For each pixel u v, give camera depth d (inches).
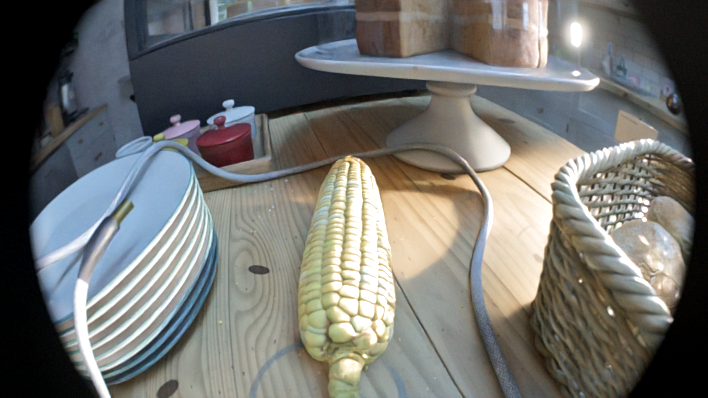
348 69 7.50
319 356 4.68
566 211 3.67
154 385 4.43
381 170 11.86
